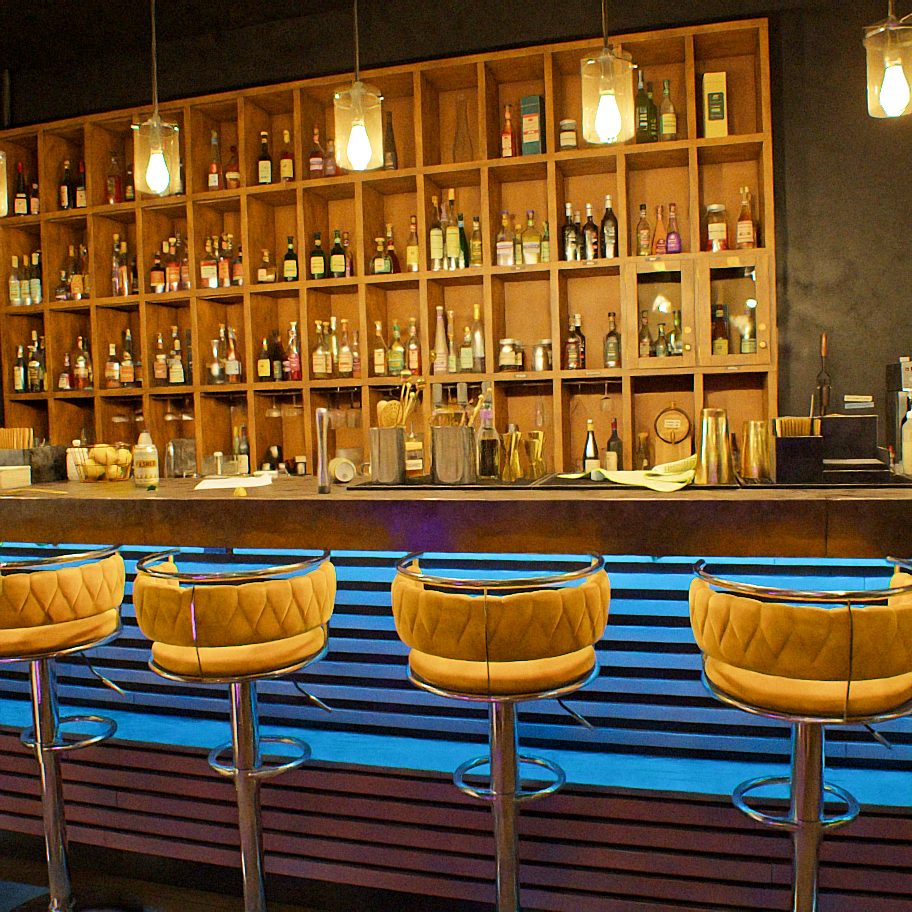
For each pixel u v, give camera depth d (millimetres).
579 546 1819
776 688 1385
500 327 4446
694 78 4232
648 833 1827
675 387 4356
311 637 1788
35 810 2281
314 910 2105
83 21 4735
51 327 4987
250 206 4619
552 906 1897
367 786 2002
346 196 4705
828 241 4154
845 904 1724
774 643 1342
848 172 4108
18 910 2074
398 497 1947
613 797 1852
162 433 4942
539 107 4197
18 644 1797
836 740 1880
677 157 4107
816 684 1374
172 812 2157
